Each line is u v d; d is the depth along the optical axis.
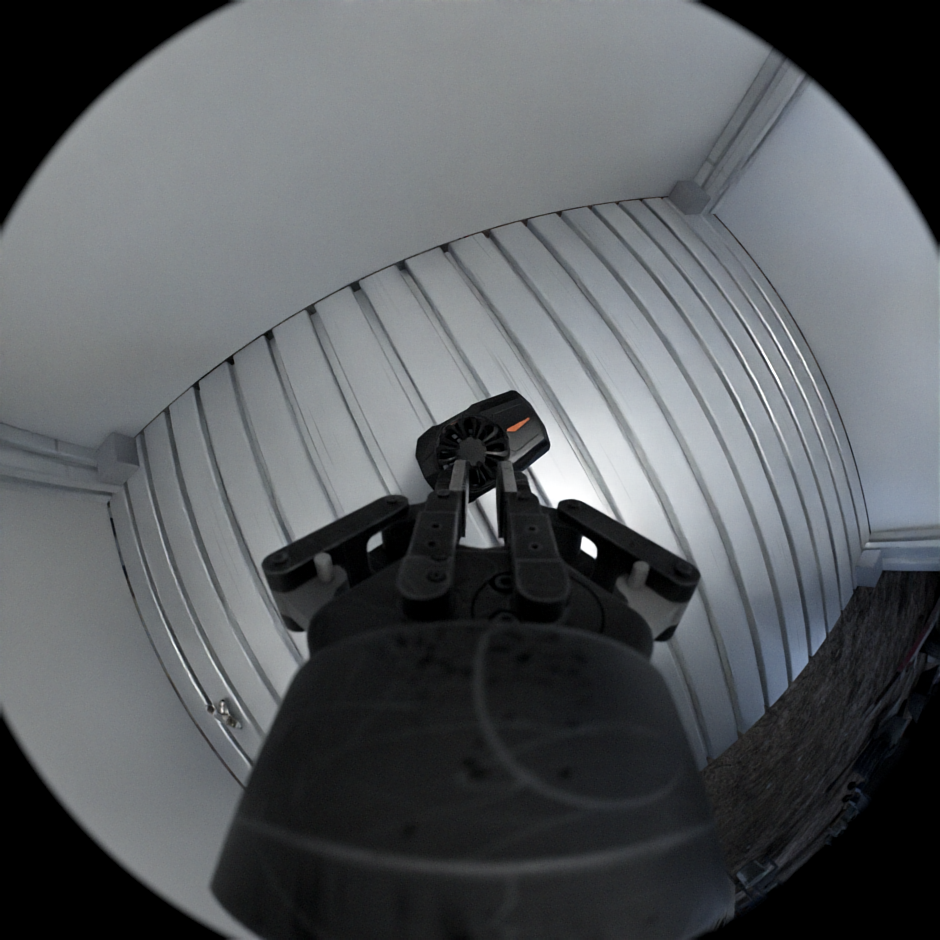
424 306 0.276
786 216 0.200
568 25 0.069
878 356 0.169
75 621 0.135
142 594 0.223
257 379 0.253
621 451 0.249
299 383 0.253
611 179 0.250
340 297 0.264
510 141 0.177
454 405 0.252
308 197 0.160
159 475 0.240
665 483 0.247
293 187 0.146
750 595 0.234
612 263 0.275
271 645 0.224
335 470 0.244
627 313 0.267
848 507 0.247
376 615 0.074
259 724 0.211
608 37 0.076
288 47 0.051
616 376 0.258
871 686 0.882
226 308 0.206
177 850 0.069
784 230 0.216
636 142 0.197
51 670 0.083
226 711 0.206
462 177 0.202
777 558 0.239
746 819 0.789
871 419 0.211
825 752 0.826
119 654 0.168
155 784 0.110
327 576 0.092
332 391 0.252
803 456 0.254
